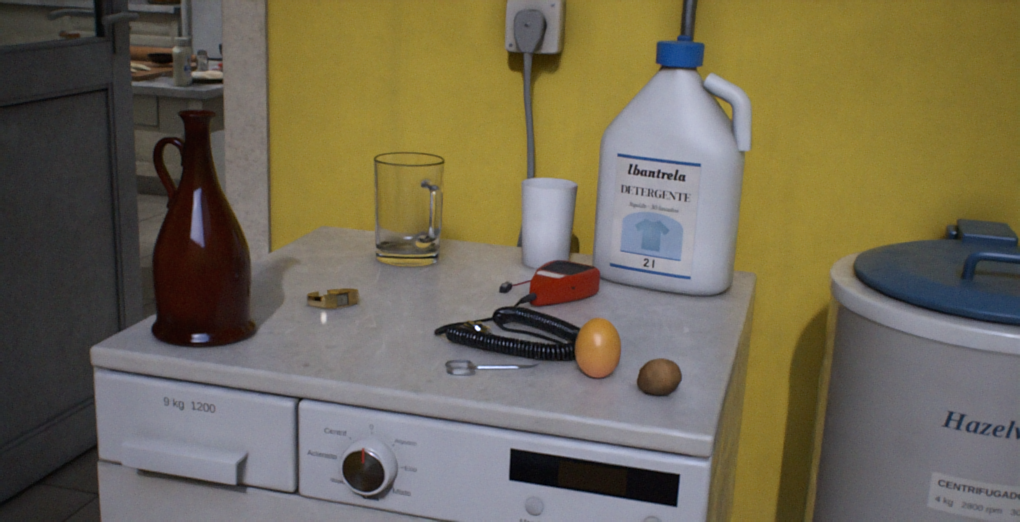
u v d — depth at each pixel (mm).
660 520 1016
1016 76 1422
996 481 1171
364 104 1661
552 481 1033
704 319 1294
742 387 1446
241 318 1167
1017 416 1149
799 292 1563
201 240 1123
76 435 2797
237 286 1149
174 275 1126
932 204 1488
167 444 1122
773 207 1543
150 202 5454
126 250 2897
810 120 1501
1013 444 1157
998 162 1453
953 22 1425
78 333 2774
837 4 1455
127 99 2824
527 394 1060
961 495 1186
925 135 1468
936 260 1287
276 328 1208
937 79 1447
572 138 1592
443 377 1093
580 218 1619
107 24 2721
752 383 1614
